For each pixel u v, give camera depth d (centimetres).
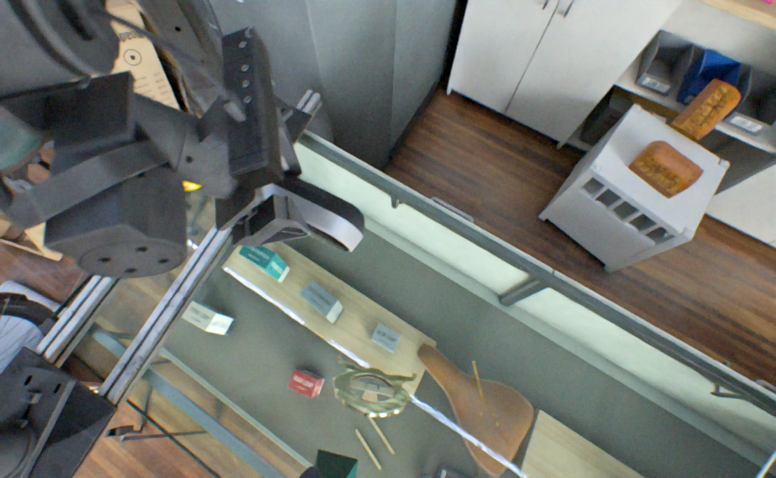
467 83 188.3
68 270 156.5
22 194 16.2
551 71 156.5
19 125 18.7
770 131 139.6
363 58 102.1
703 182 131.5
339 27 83.0
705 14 136.6
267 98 24.4
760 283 165.3
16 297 113.8
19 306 115.4
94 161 17.4
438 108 201.0
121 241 18.7
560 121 175.0
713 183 131.4
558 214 163.7
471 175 183.7
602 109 167.9
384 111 141.2
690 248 171.2
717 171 133.7
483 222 173.0
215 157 26.6
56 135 19.5
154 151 21.4
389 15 104.7
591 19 131.3
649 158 123.5
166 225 20.7
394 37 115.9
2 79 16.2
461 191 179.6
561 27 139.4
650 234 150.9
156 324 51.4
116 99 20.7
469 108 201.8
